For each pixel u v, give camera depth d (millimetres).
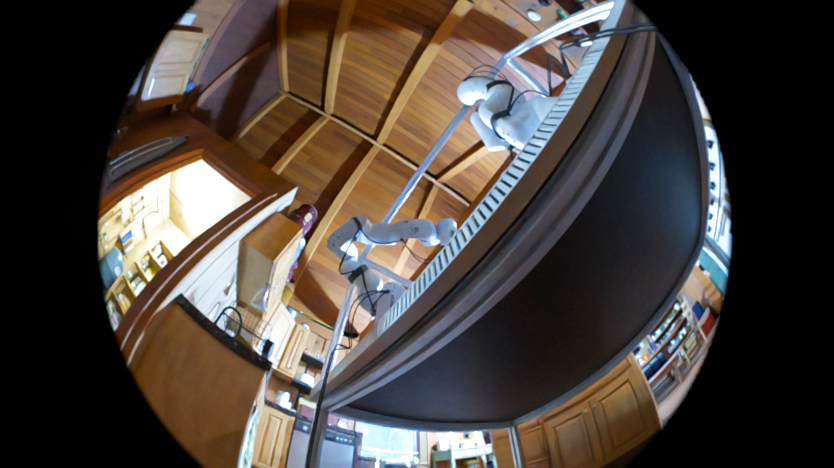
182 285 587
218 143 1479
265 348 872
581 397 739
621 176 235
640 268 334
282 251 1427
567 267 314
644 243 298
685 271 383
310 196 3491
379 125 3839
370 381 391
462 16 1374
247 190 1467
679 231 286
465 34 1661
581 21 269
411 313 312
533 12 885
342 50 2346
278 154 3372
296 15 1702
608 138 178
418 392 523
